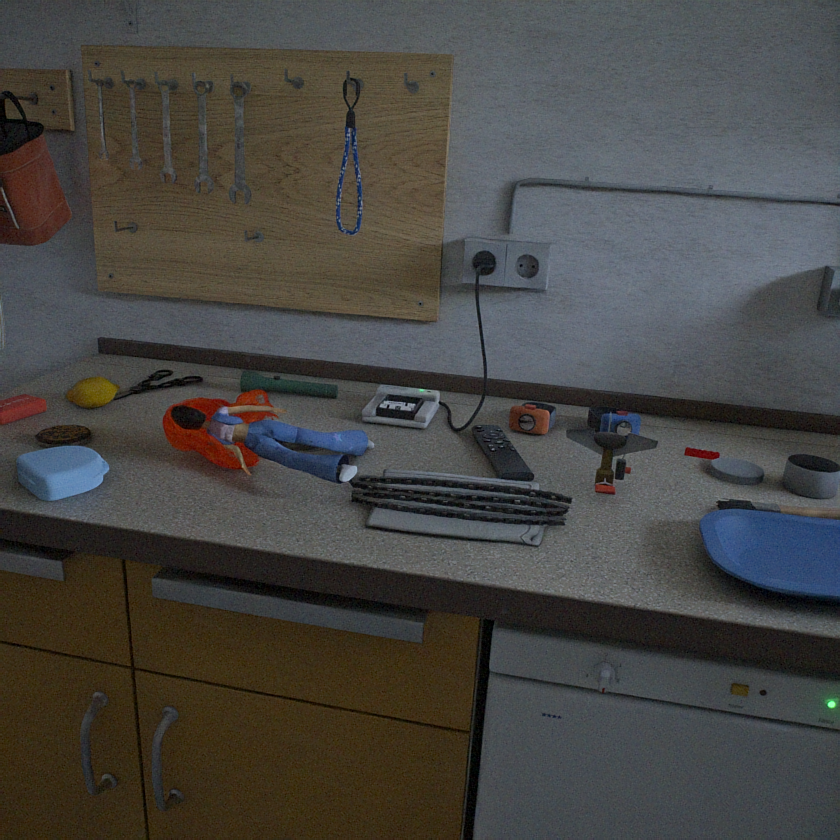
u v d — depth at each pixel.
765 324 1.260
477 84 1.240
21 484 0.946
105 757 1.005
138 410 1.217
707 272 1.254
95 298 1.496
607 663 0.792
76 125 1.398
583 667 0.802
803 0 1.113
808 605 0.776
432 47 1.236
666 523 0.936
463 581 0.790
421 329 1.381
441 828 0.925
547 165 1.255
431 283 1.336
